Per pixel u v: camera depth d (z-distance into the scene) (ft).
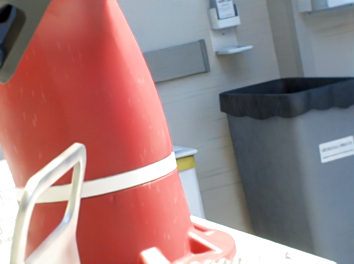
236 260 1.597
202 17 12.656
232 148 12.896
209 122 12.763
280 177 11.356
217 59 12.759
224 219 12.906
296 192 11.101
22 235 1.431
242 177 12.266
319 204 10.919
